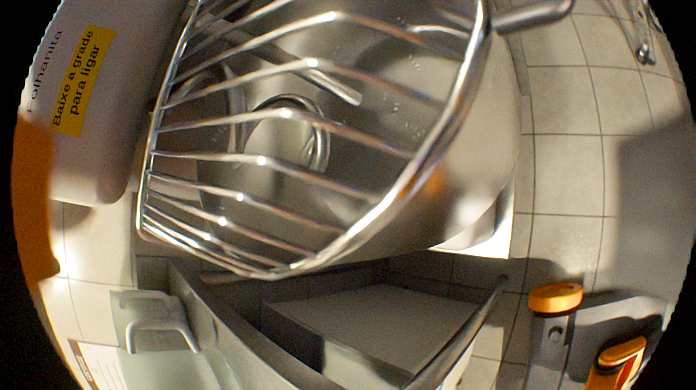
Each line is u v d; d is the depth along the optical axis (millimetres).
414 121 411
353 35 440
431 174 118
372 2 361
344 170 479
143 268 447
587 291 609
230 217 295
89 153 118
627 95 557
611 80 607
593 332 451
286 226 350
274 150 446
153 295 332
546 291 674
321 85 370
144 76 156
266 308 629
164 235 146
